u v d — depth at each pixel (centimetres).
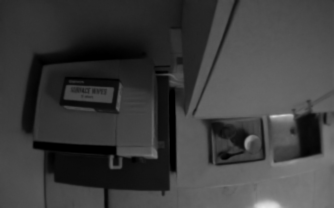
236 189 192.5
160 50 91.9
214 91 43.9
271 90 43.3
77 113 71.0
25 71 80.7
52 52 88.5
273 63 31.2
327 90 42.9
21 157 74.4
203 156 121.7
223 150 121.9
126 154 66.7
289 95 46.6
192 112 59.8
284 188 188.5
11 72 70.2
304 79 36.9
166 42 85.9
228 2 19.0
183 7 60.9
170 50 90.6
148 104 71.2
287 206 181.7
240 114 63.8
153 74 75.0
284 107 57.3
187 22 50.9
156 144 83.8
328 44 23.9
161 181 88.3
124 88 73.1
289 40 24.6
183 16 62.8
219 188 193.9
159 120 96.4
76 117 70.6
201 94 46.5
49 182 95.1
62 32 74.9
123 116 70.2
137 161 71.4
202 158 121.4
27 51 81.3
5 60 65.7
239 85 40.7
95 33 77.8
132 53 93.9
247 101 50.9
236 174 117.5
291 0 17.4
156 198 193.3
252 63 31.6
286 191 187.3
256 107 56.4
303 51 26.8
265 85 40.5
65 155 92.5
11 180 64.4
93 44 85.2
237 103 52.4
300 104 54.7
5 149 64.1
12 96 71.3
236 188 192.8
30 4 56.5
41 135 68.9
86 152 67.1
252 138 120.8
